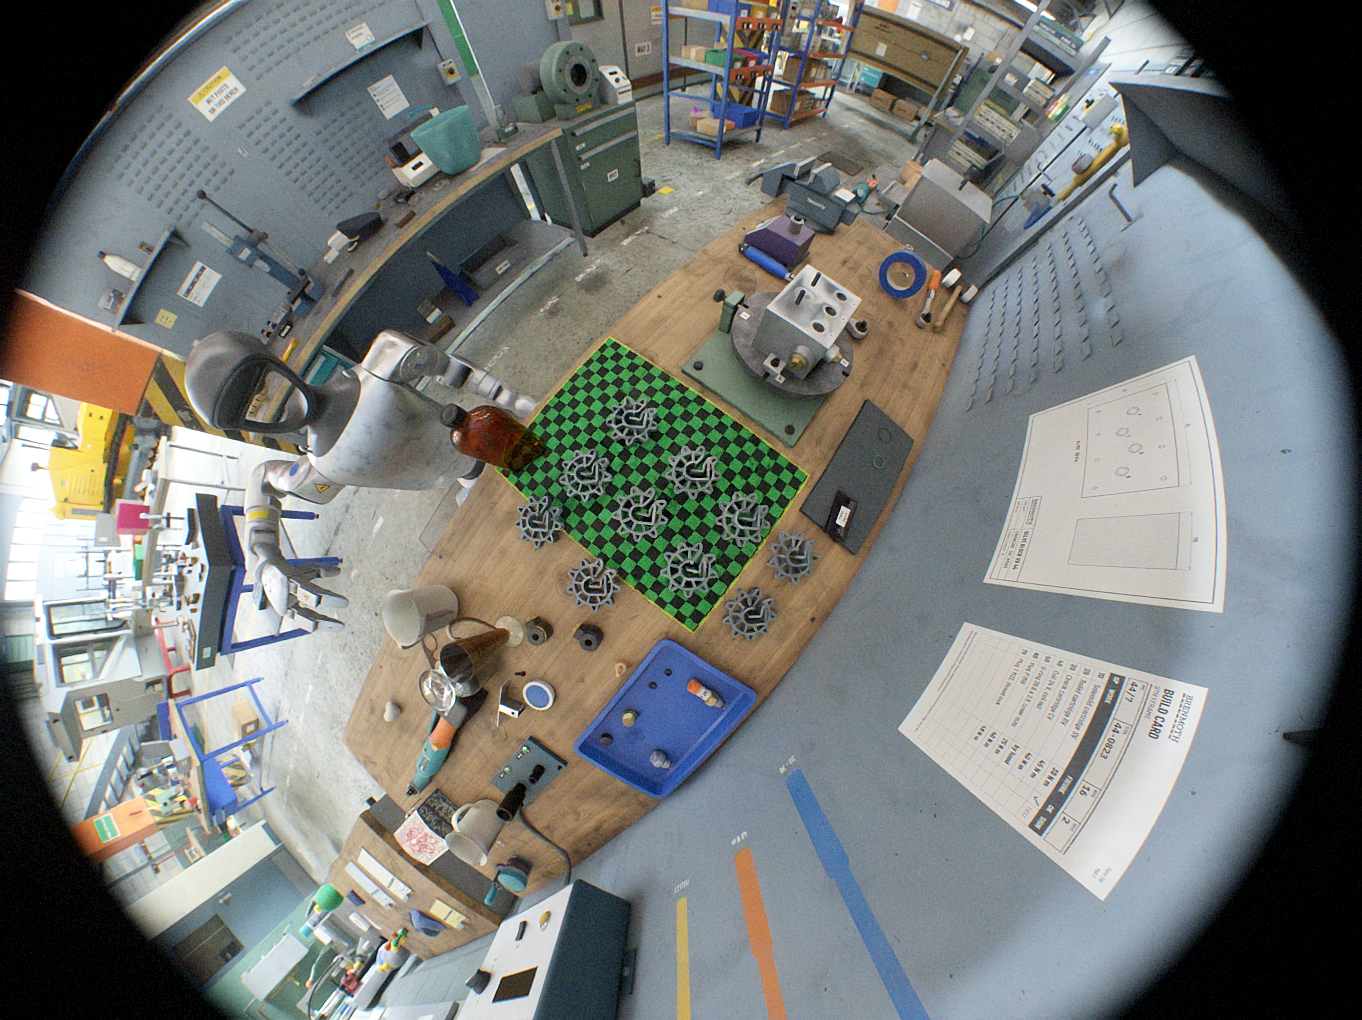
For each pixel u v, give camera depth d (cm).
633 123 102.9
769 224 48.9
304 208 47.2
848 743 24.0
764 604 42.9
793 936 9.6
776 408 48.8
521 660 44.7
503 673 44.3
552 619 45.7
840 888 11.4
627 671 44.6
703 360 50.1
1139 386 10.0
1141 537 8.2
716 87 160.8
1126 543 9.3
